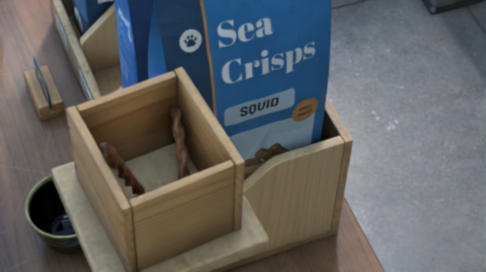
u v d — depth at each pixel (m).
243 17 1.056
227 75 1.087
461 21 2.638
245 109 1.127
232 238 0.965
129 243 0.898
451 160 2.352
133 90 0.944
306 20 1.090
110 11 1.439
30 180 1.397
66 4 1.560
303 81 1.138
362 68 2.525
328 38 1.118
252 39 1.074
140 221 0.883
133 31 1.167
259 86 1.112
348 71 2.517
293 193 1.245
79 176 0.986
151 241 0.913
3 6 1.607
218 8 1.040
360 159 2.347
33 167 1.411
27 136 1.445
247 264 1.323
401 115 2.433
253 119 1.144
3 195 1.381
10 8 1.605
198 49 1.055
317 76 1.145
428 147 2.374
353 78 2.503
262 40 1.080
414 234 2.222
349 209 1.382
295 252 1.337
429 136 2.395
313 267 1.323
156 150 1.019
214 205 0.921
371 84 2.493
